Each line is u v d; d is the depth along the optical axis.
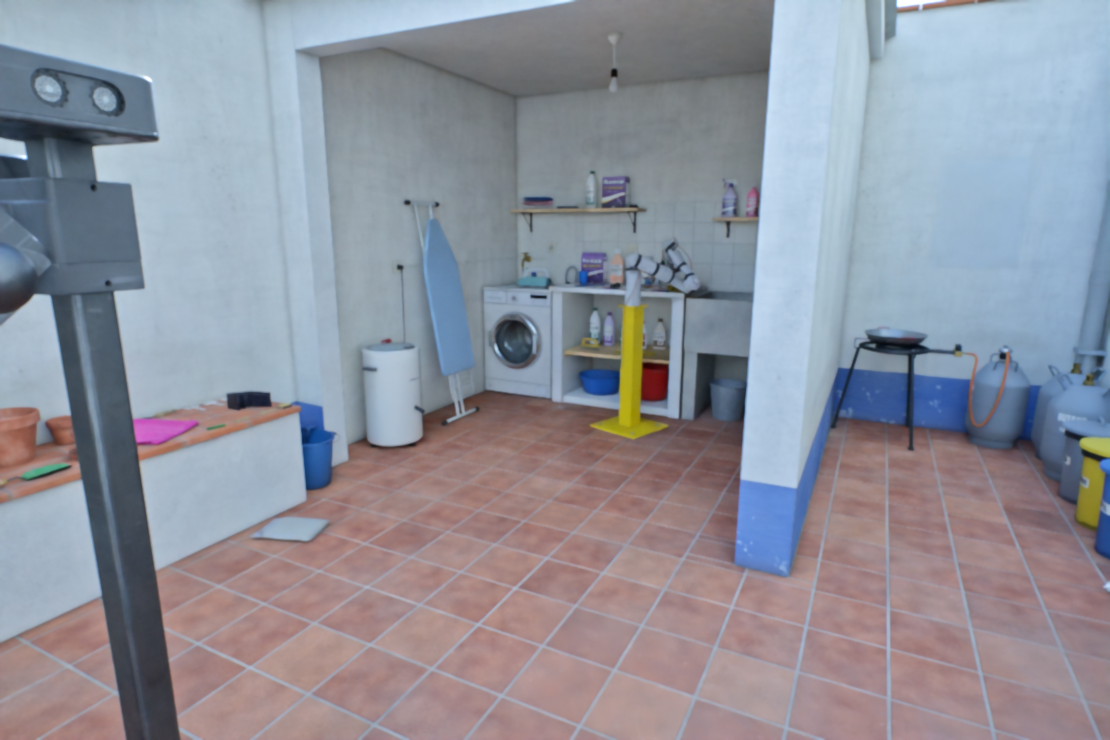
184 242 2.815
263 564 2.467
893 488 3.228
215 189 2.919
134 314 2.656
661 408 4.482
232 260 3.032
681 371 4.353
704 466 3.517
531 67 4.206
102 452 0.590
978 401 3.832
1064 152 3.634
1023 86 3.660
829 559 2.525
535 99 5.045
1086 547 2.631
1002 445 3.815
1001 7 3.637
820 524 2.827
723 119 4.435
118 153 2.538
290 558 2.513
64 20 2.330
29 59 0.445
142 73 2.587
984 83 3.738
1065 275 3.740
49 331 2.388
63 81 0.469
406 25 2.687
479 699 1.763
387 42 2.870
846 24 2.197
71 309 0.559
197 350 2.921
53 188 0.516
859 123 3.619
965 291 3.982
